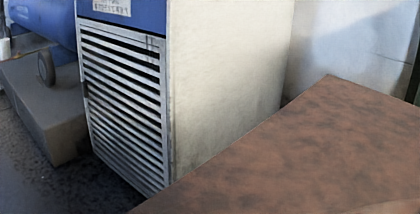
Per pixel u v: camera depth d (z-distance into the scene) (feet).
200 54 2.233
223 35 2.374
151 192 2.877
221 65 2.494
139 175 2.953
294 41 4.763
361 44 3.967
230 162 0.766
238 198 0.644
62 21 3.665
